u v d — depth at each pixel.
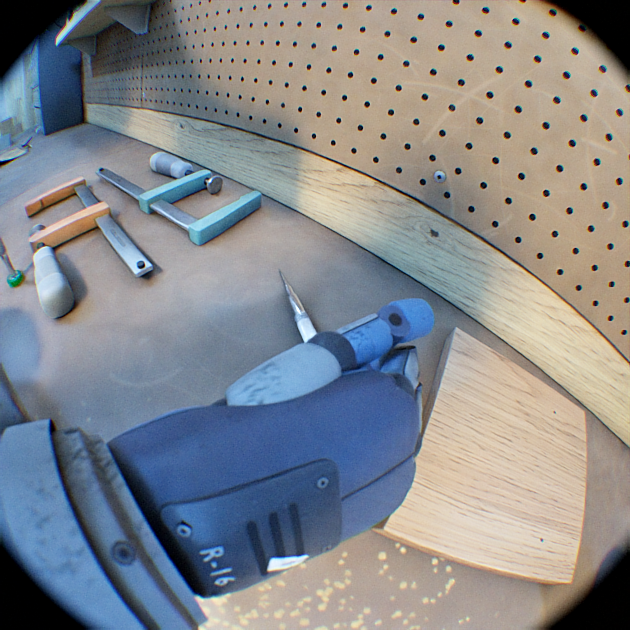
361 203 0.287
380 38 0.167
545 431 0.175
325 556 0.118
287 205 0.349
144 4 0.229
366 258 0.308
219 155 0.368
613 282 0.154
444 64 0.155
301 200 0.332
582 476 0.145
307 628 0.084
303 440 0.058
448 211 0.232
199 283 0.235
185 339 0.195
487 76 0.142
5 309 0.159
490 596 0.097
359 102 0.219
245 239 0.288
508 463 0.153
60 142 0.483
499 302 0.248
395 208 0.268
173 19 0.243
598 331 0.185
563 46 0.085
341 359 0.085
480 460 0.153
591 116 0.105
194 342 0.196
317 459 0.057
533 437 0.170
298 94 0.245
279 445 0.055
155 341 0.188
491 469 0.149
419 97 0.186
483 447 0.160
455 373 0.200
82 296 0.195
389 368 0.091
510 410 0.185
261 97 0.270
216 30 0.232
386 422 0.068
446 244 0.255
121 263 0.231
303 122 0.264
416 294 0.284
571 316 0.201
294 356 0.078
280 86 0.249
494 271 0.237
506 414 0.181
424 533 0.118
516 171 0.174
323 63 0.209
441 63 0.156
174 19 0.242
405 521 0.123
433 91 0.176
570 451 0.162
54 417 0.126
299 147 0.290
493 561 0.104
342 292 0.263
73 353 0.161
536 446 0.164
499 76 0.136
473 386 0.195
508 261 0.222
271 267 0.266
